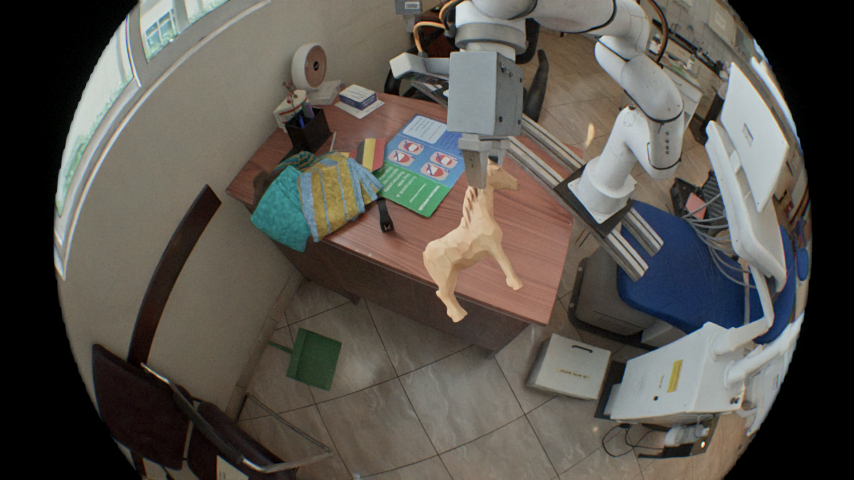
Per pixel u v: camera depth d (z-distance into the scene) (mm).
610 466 919
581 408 1117
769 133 209
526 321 644
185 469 576
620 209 692
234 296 1010
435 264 330
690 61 1279
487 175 338
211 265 853
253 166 852
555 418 1108
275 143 898
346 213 714
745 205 387
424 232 720
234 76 661
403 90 1765
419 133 881
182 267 698
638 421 747
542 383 1061
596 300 1121
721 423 788
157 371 588
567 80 2357
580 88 2301
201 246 786
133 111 361
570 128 1996
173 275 662
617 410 811
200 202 718
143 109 384
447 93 907
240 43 606
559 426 1085
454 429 1115
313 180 702
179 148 579
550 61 2539
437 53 1680
